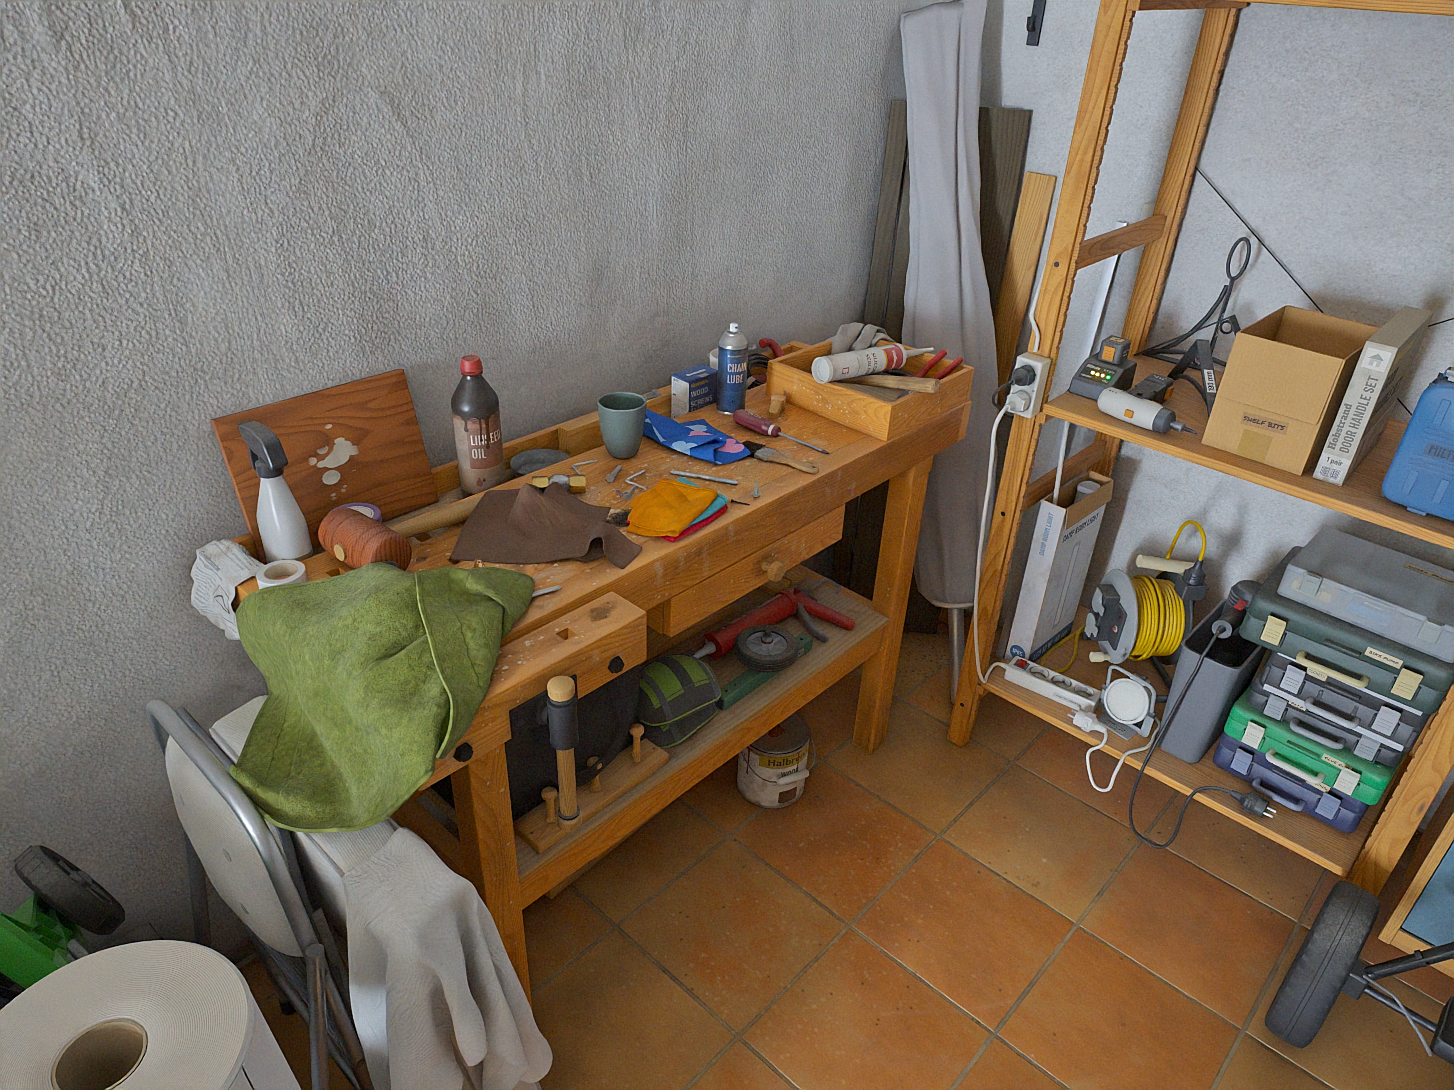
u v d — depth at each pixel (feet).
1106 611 7.283
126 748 4.892
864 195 7.580
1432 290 6.069
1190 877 6.822
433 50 4.669
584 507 5.106
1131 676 6.807
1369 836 6.349
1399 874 6.923
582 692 4.260
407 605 4.006
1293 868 6.927
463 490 5.418
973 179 7.241
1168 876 6.821
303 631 4.098
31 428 4.043
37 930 3.950
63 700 4.570
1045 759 7.765
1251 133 6.428
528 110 5.171
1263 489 7.192
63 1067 2.659
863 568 8.878
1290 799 6.441
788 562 5.688
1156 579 7.350
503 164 5.185
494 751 4.449
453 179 4.998
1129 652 7.116
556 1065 5.500
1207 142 6.624
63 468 4.191
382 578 4.169
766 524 5.353
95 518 4.361
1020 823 7.181
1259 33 6.202
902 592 6.999
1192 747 6.683
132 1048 2.804
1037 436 6.422
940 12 7.011
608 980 5.961
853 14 6.704
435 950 3.484
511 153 5.194
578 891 6.515
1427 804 5.542
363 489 5.110
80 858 4.940
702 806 7.193
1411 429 5.060
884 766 7.625
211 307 4.377
